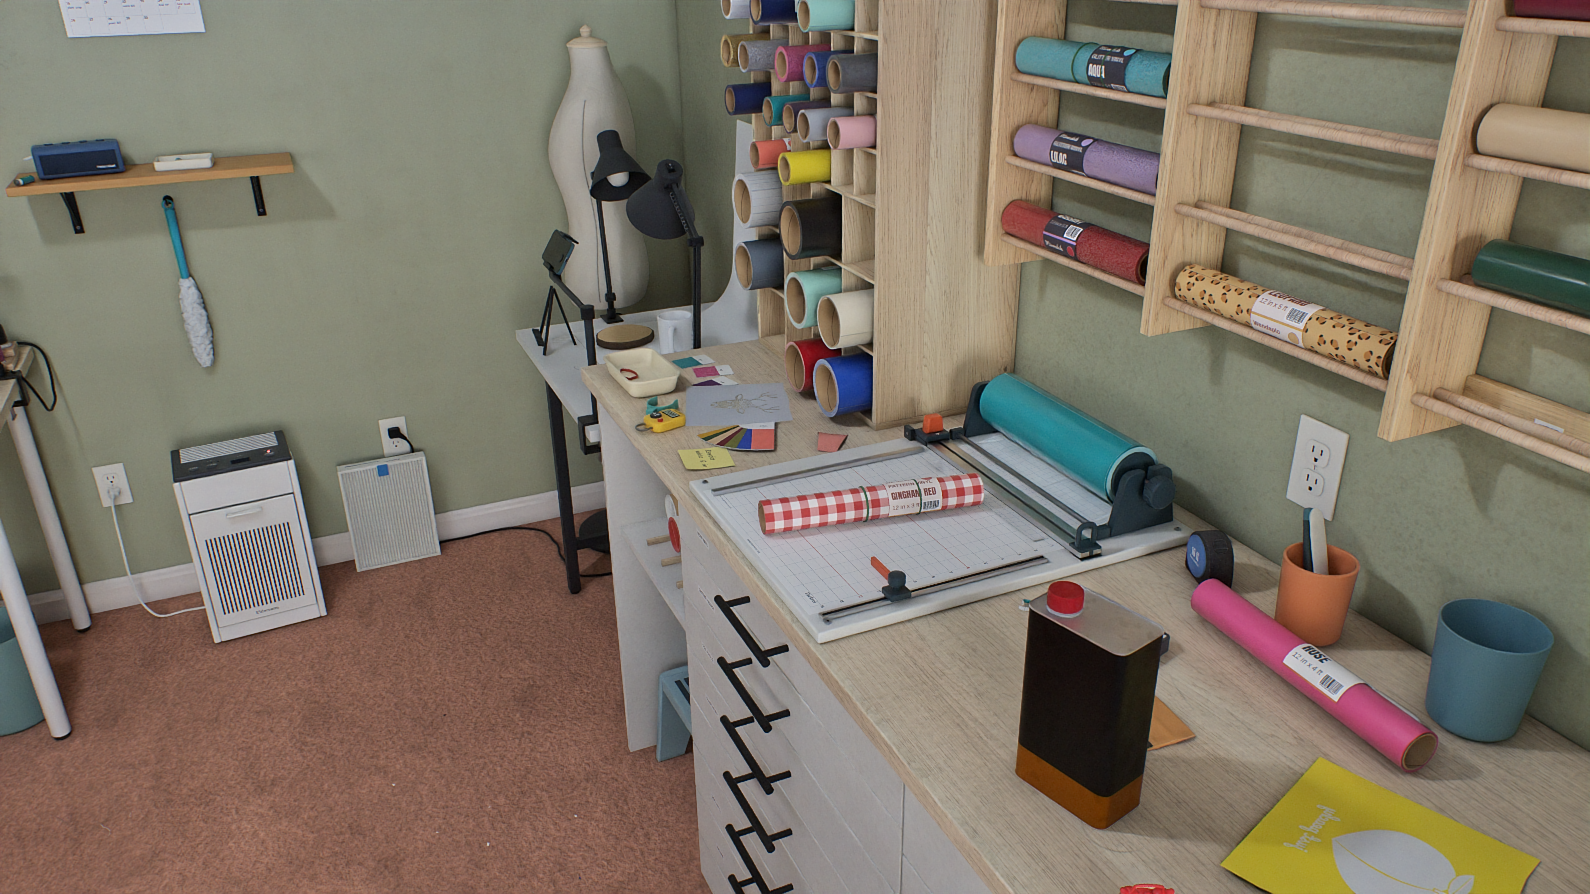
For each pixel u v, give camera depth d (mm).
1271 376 1424
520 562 3285
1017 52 1617
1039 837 1035
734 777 1784
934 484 1551
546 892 2160
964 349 1881
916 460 1728
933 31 1646
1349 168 1266
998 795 1086
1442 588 1256
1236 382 1480
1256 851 1008
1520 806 1065
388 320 3114
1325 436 1358
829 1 1679
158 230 2804
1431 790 1085
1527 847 1018
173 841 2292
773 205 2051
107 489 2969
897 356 1831
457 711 2663
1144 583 1430
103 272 2788
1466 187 1060
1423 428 1169
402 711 2665
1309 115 1302
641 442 1842
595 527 3435
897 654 1297
